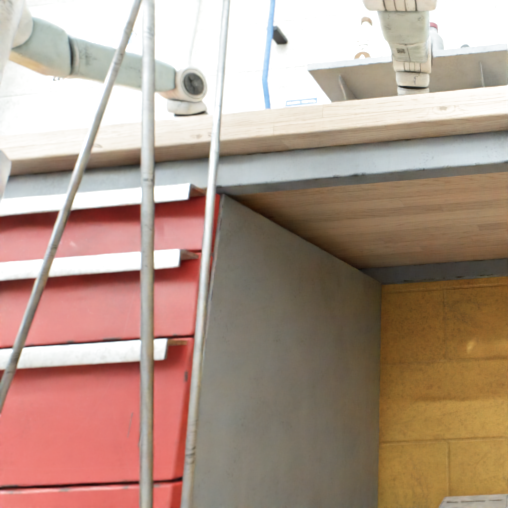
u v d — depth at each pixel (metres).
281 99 1.448
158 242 0.539
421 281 1.194
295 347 0.722
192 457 0.294
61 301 0.528
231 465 0.552
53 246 0.371
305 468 0.725
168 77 0.789
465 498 0.985
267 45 1.409
